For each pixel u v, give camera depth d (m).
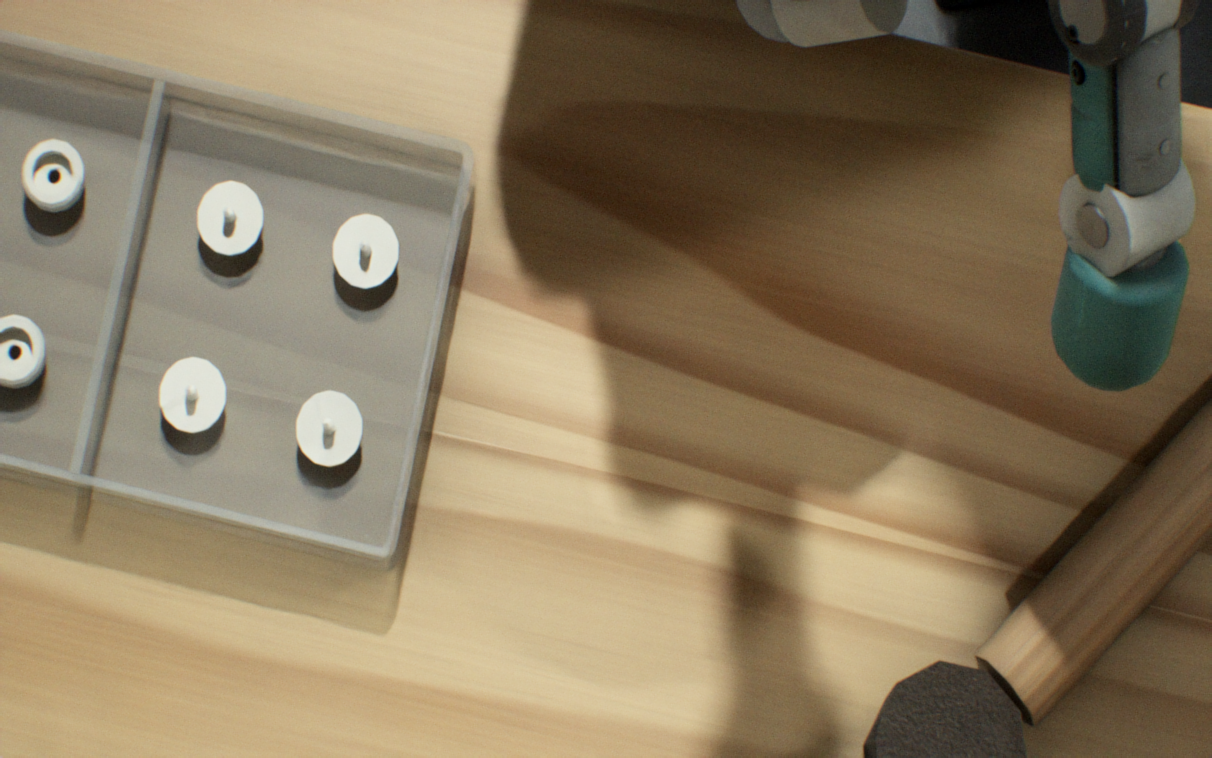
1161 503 0.608
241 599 0.621
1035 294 0.632
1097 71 0.540
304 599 0.621
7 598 0.621
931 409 0.628
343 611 0.621
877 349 0.630
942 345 0.630
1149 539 0.607
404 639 0.620
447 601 0.621
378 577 0.622
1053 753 0.617
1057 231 0.634
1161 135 0.545
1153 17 0.535
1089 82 0.542
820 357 0.630
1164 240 0.555
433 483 0.625
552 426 0.627
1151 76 0.540
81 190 0.629
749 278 0.632
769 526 0.624
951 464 0.626
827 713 0.618
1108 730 0.618
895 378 0.629
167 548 0.623
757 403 0.628
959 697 0.598
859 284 0.632
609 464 0.626
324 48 0.640
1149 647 0.621
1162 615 0.622
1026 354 0.630
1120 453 0.627
